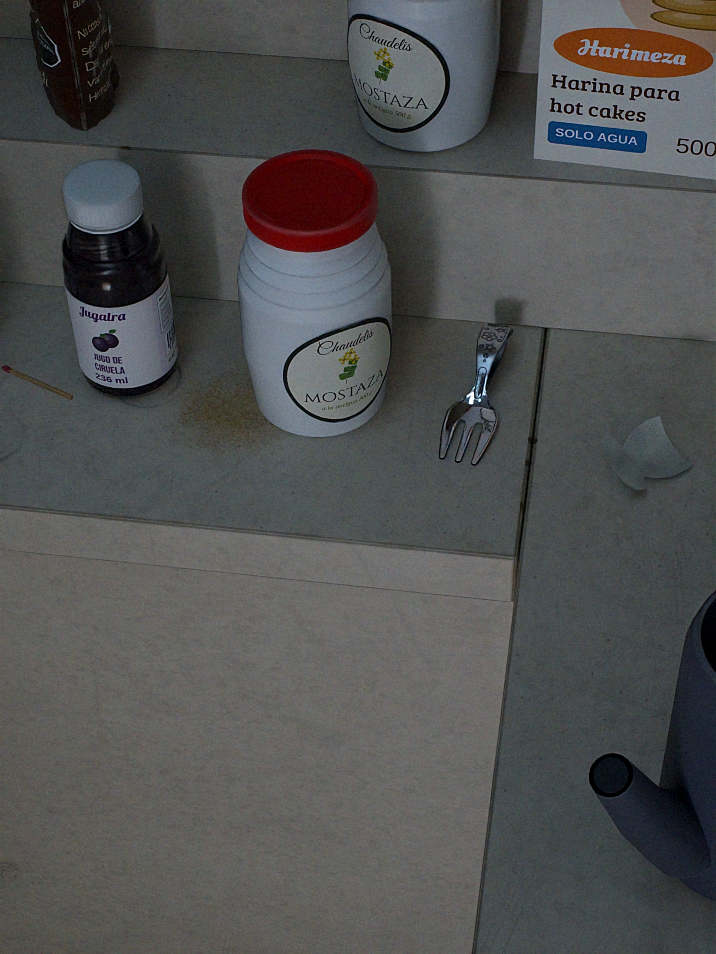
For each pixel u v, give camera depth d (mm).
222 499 1013
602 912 832
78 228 988
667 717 905
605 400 1059
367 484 1018
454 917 1298
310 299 962
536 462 1026
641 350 1087
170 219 1085
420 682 1099
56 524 1017
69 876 1340
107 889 1346
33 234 1110
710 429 1041
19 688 1170
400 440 1041
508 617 1040
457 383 1072
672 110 989
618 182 1017
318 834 1244
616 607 954
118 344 1033
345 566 1006
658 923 828
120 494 1017
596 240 1047
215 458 1035
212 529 1000
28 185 1082
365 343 992
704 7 939
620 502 1004
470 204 1042
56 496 1018
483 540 988
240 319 1020
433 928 1314
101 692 1159
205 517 1004
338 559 1002
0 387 1079
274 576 1022
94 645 1122
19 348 1102
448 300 1098
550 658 932
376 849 1247
